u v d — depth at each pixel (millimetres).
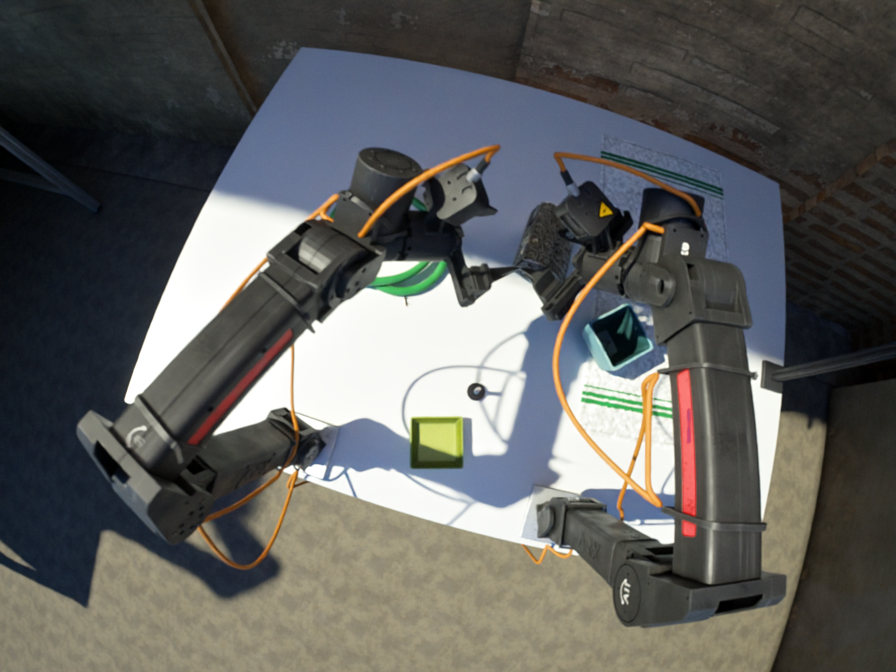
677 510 255
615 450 664
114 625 1149
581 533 430
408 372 691
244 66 1179
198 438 268
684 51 685
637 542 337
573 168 793
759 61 617
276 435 475
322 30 993
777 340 716
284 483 1321
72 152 1653
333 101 828
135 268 1500
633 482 285
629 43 725
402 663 1178
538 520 567
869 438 1123
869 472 1076
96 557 1214
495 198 771
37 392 1361
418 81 844
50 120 1653
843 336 1472
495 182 780
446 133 807
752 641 1170
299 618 1208
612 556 341
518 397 684
